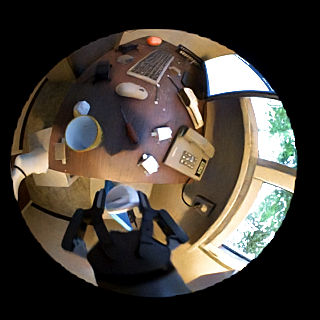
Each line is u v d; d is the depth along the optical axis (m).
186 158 0.310
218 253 0.130
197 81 0.296
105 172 0.232
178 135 0.301
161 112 0.268
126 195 0.104
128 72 0.154
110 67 0.120
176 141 0.301
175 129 0.311
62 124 0.127
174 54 0.172
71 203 0.682
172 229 0.071
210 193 0.341
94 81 0.118
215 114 0.348
